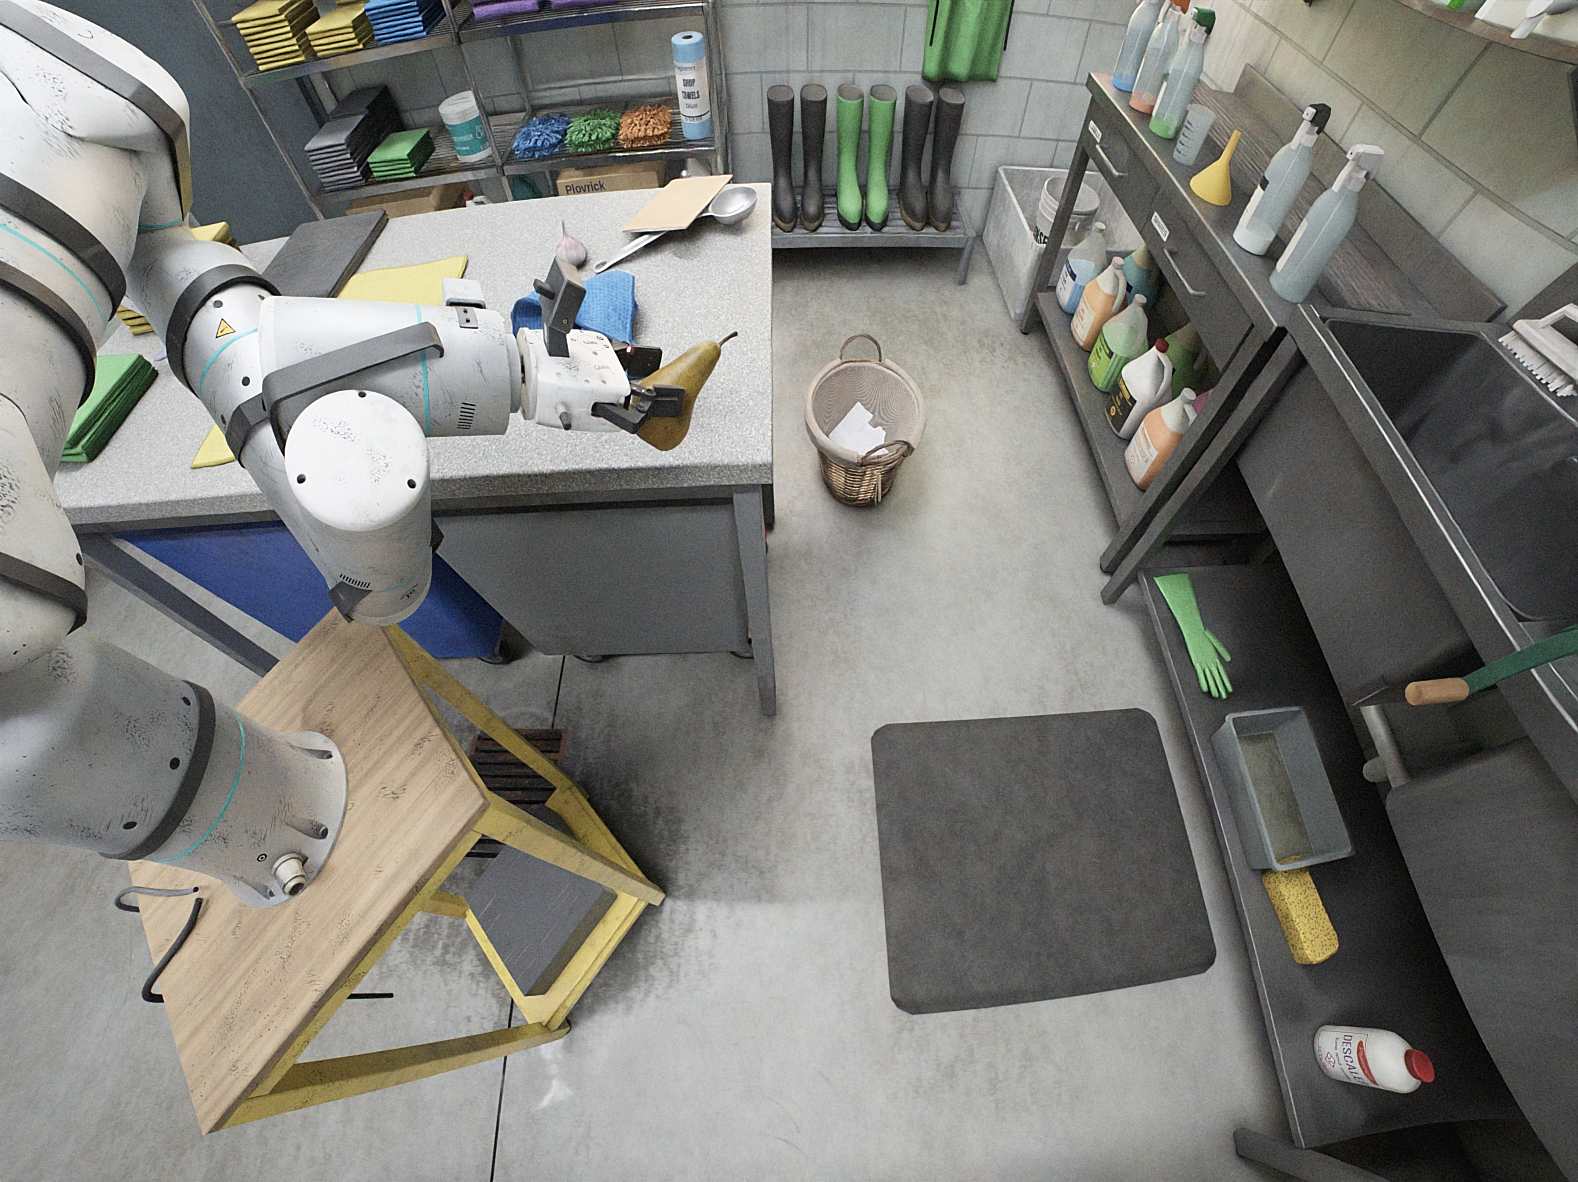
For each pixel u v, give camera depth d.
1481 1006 0.618
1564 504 0.769
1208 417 1.187
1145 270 1.836
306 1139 1.017
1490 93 0.904
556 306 0.463
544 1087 1.094
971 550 1.726
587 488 0.731
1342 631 0.861
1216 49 1.608
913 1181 1.016
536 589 1.091
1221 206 1.161
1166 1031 1.116
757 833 1.348
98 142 0.330
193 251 0.398
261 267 0.983
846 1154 1.043
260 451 0.407
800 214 2.224
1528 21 0.674
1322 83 1.245
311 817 0.475
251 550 0.936
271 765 0.442
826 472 1.751
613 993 1.185
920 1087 1.096
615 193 1.035
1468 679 0.592
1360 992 0.968
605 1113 1.076
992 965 1.191
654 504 0.879
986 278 2.402
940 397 2.043
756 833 1.348
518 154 1.858
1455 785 0.659
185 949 0.441
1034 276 2.104
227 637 1.124
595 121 1.891
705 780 1.409
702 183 1.001
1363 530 0.813
